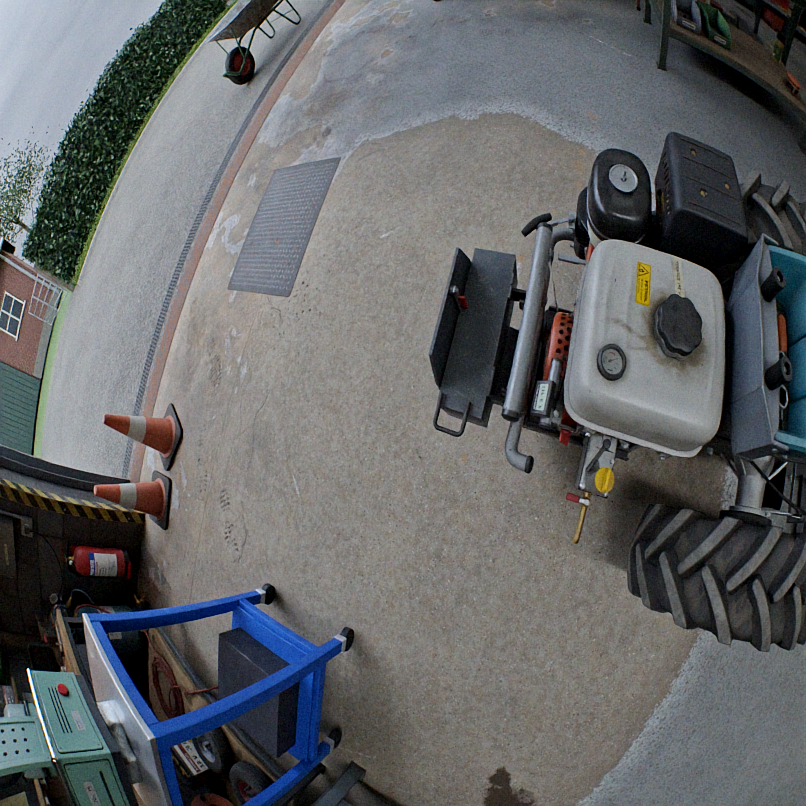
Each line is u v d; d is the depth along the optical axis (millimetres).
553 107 1152
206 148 2395
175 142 3024
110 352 2362
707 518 405
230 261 1698
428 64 1493
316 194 1527
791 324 292
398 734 860
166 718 1001
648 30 1050
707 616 327
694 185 377
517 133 1185
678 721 540
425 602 943
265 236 1610
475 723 794
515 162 1158
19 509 728
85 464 2276
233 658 782
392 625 961
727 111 816
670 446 414
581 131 1082
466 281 784
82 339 3141
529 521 891
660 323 369
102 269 3305
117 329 2379
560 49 1213
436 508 998
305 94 1882
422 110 1408
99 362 2497
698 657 583
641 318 405
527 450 937
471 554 930
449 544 959
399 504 1043
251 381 1408
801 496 489
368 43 1788
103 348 2507
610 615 741
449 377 743
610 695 674
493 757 742
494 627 855
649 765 527
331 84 1788
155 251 2309
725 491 672
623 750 593
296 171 1651
